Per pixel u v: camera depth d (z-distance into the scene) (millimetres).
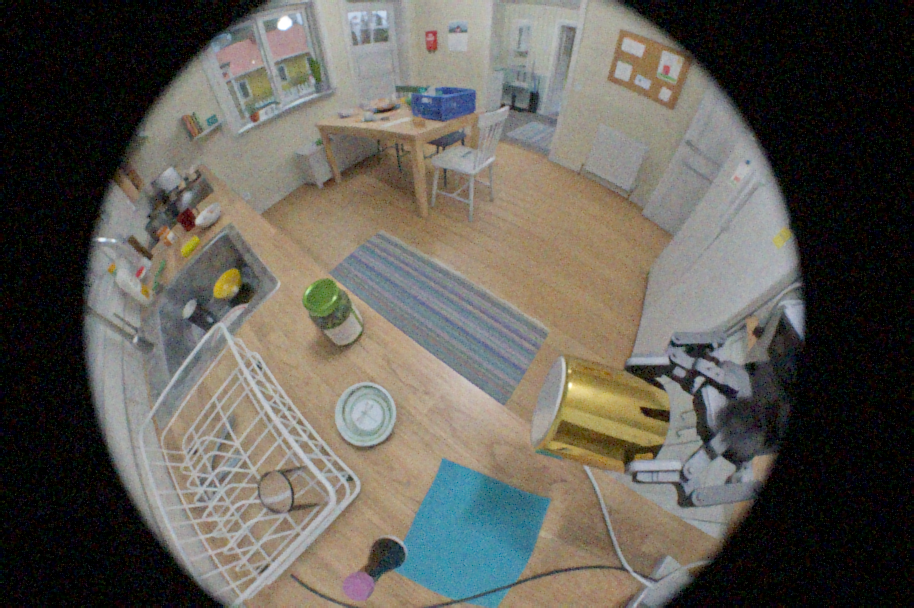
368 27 1604
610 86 1434
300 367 389
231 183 1704
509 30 2666
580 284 1594
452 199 2084
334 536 254
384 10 1511
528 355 1341
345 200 2154
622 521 243
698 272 835
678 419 644
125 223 558
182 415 323
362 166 2528
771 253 338
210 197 810
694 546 179
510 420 344
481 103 2496
